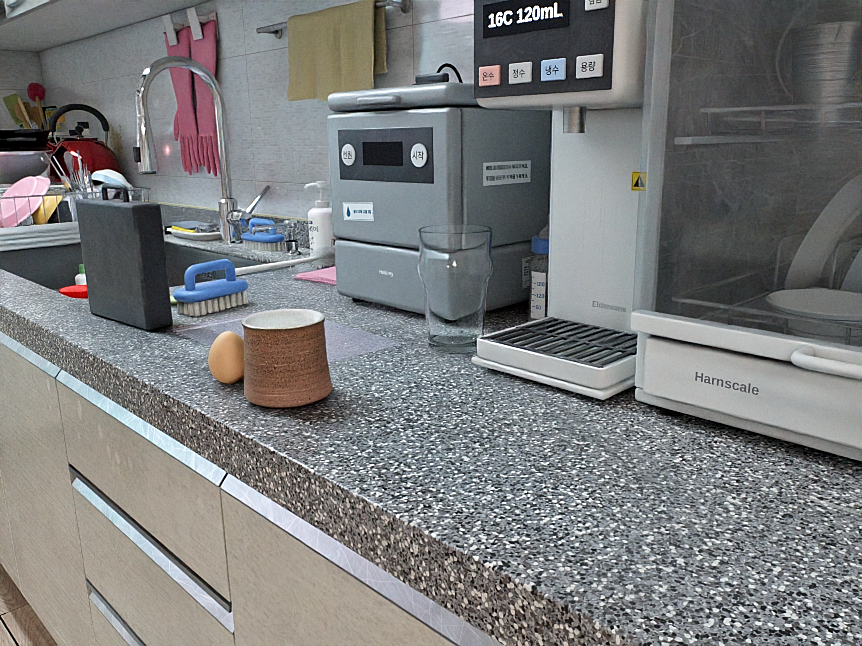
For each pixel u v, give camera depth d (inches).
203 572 31.75
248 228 73.88
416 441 24.00
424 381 29.91
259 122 69.32
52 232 71.57
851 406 20.67
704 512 19.21
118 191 80.82
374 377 30.51
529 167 40.19
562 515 19.17
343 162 41.89
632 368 28.08
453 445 23.64
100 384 34.63
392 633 21.90
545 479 21.20
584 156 31.66
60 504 47.07
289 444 23.93
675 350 24.31
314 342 27.04
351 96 40.42
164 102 82.66
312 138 63.71
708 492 20.27
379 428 25.13
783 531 18.23
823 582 16.15
